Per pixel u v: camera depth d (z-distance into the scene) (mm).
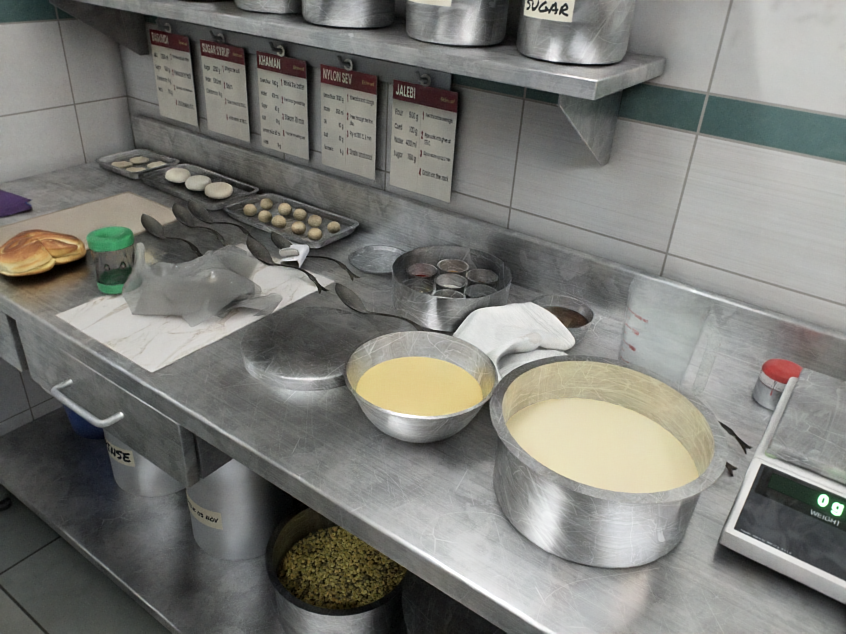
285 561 1431
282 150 1572
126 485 1676
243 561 1535
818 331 1034
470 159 1304
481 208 1332
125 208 1537
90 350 1057
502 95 1215
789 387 921
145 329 1110
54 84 1709
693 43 1004
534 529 752
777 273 1057
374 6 1095
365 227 1503
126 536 1577
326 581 1391
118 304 1174
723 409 1013
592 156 1160
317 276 1306
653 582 735
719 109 1017
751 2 942
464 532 781
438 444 910
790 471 778
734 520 761
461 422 868
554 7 892
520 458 715
